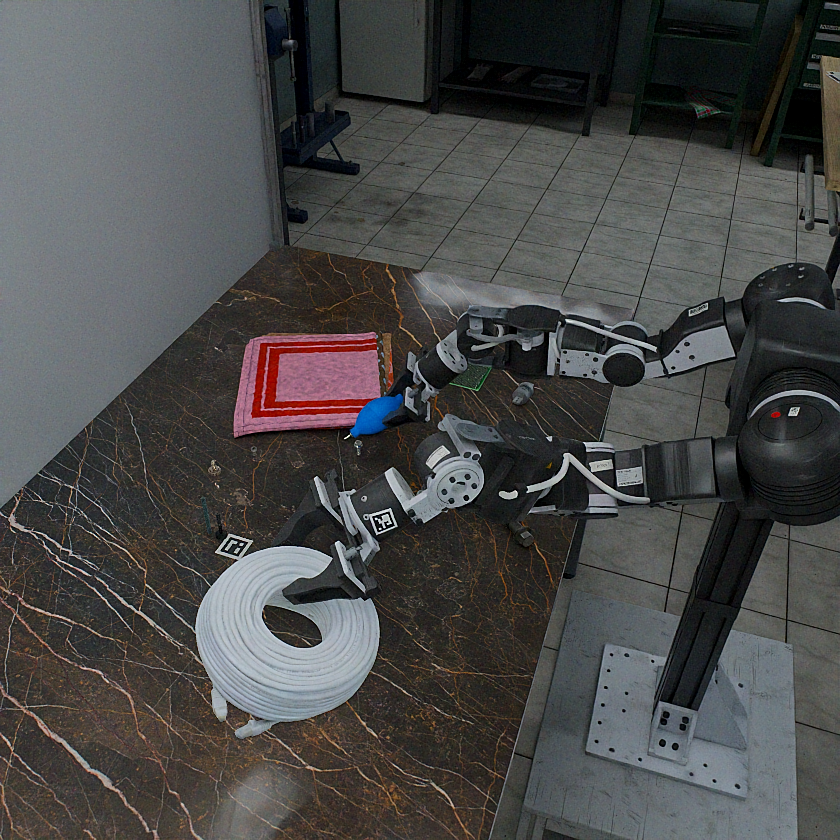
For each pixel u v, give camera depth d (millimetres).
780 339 895
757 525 1079
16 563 1192
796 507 822
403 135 4764
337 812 925
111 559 1202
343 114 4116
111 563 1197
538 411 1493
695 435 2729
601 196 4173
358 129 4826
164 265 1552
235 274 1815
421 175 4325
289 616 1132
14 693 1030
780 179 4399
